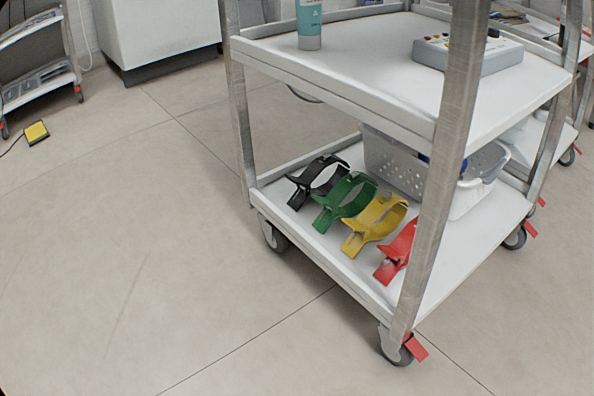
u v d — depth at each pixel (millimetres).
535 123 988
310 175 703
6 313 659
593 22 737
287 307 710
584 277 711
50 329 646
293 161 807
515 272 746
